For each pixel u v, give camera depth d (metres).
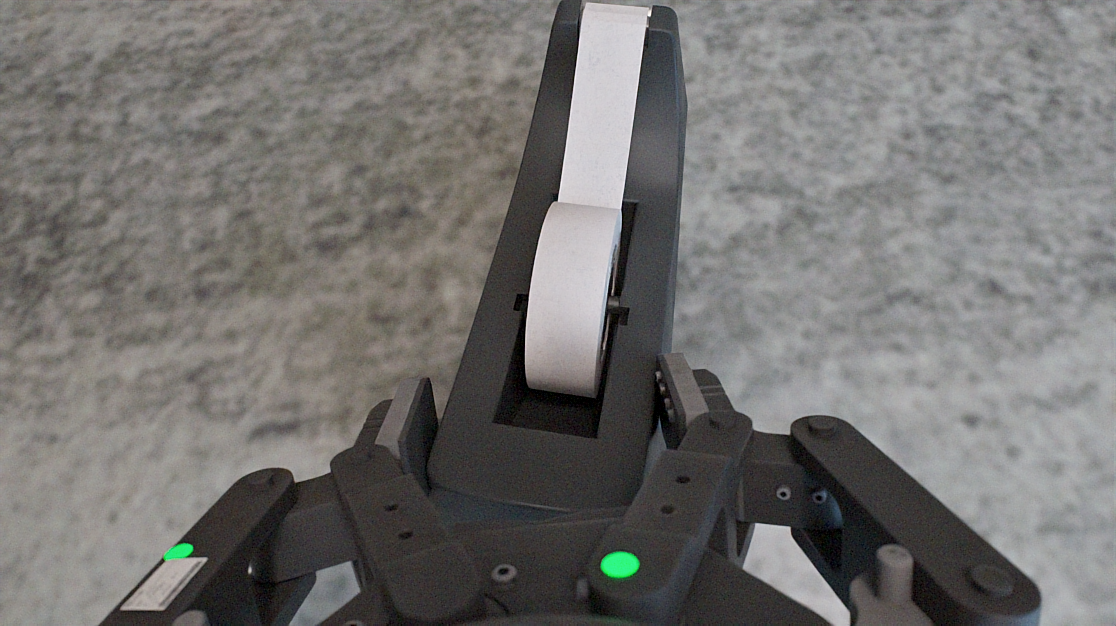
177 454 0.253
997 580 0.105
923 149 0.282
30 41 0.329
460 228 0.280
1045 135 0.281
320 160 0.296
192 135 0.304
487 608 0.112
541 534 0.129
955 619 0.105
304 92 0.309
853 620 0.118
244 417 0.257
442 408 0.254
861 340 0.255
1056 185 0.273
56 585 0.239
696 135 0.290
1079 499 0.231
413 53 0.314
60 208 0.294
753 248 0.270
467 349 0.208
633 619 0.101
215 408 0.259
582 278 0.200
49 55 0.325
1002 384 0.246
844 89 0.294
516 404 0.226
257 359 0.265
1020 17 0.302
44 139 0.308
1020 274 0.260
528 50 0.311
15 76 0.322
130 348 0.269
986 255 0.264
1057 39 0.297
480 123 0.298
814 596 0.225
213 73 0.316
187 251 0.283
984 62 0.295
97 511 0.247
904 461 0.238
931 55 0.298
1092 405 0.242
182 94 0.313
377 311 0.269
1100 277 0.258
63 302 0.278
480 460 0.184
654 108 0.241
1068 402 0.242
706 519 0.120
